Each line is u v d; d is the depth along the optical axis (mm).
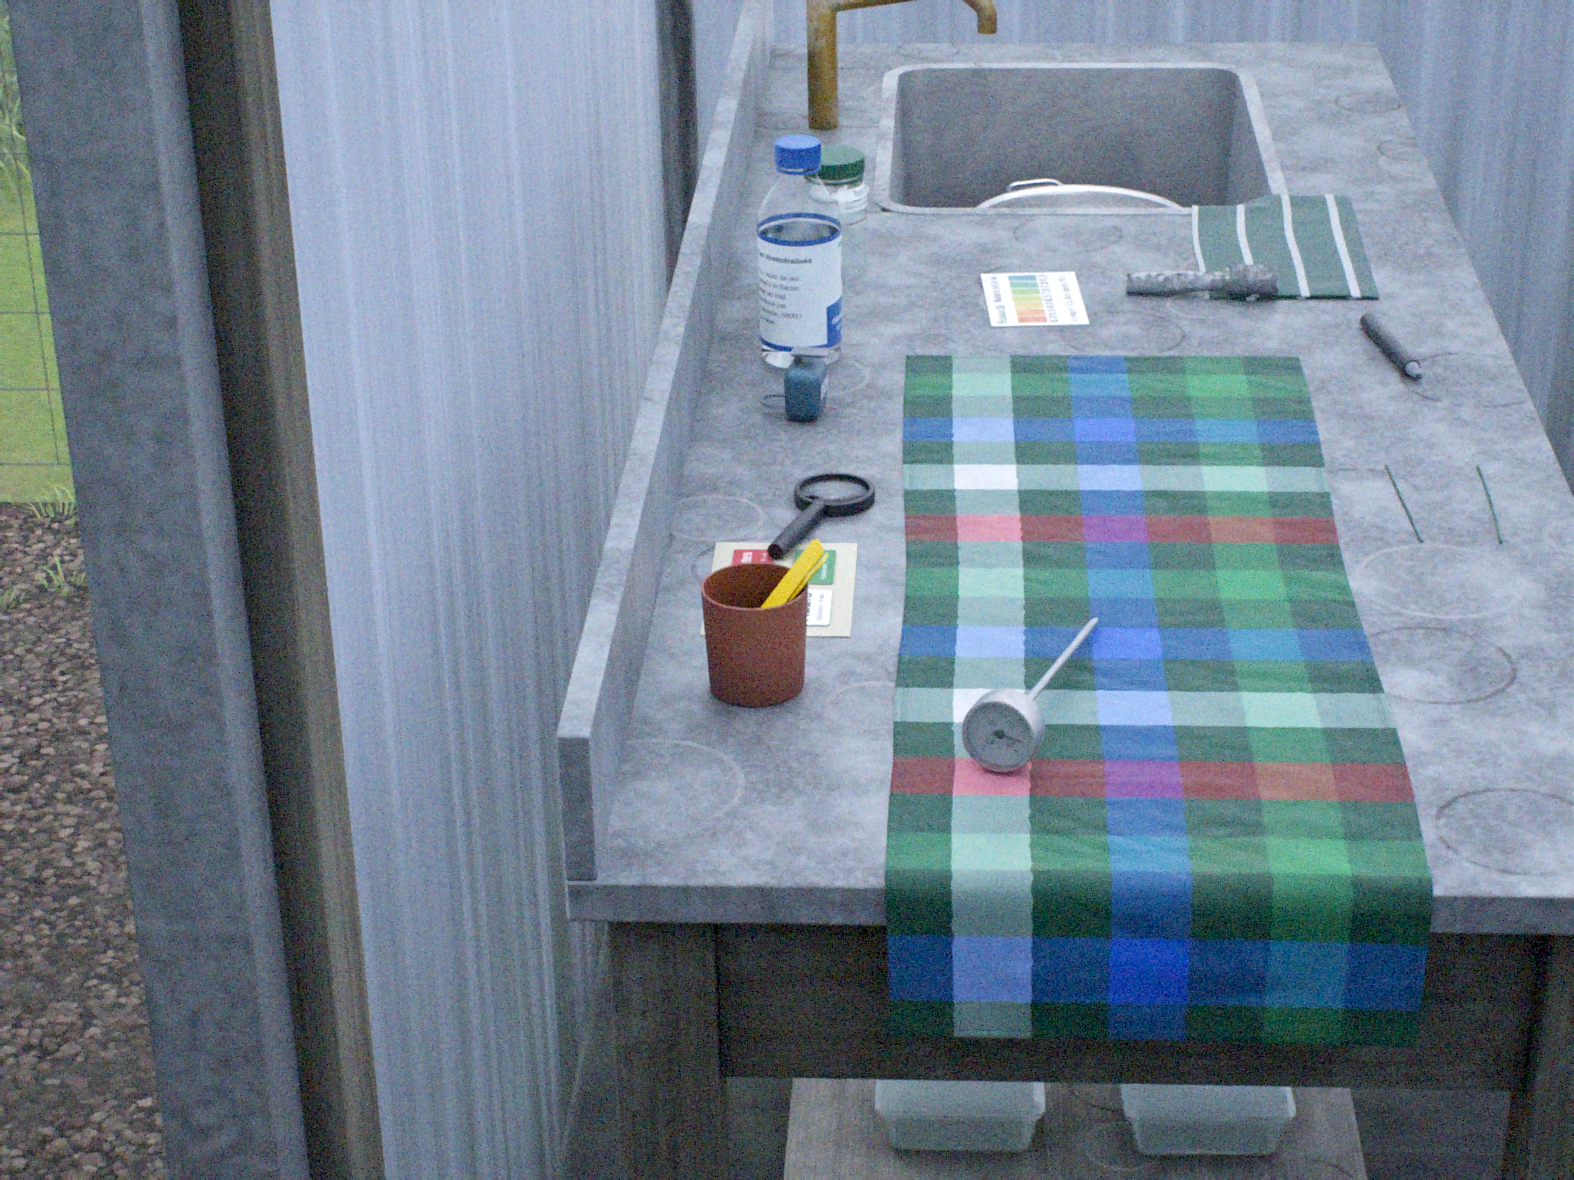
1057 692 1975
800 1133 2635
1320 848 1792
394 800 2062
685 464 2325
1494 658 2008
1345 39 3746
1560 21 3721
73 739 3765
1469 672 1991
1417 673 1991
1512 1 3713
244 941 1497
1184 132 3290
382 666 2015
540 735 2782
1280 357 2498
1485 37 3735
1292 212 2821
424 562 2170
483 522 2438
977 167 3319
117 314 1346
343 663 1887
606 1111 3036
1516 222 3842
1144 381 2457
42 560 4241
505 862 2572
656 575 2110
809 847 1806
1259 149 2999
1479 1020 1847
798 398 2383
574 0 2983
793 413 2390
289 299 1452
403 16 2071
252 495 1451
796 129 3091
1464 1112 3006
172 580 1406
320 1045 1596
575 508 3023
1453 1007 1844
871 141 3050
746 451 2345
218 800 1460
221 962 1503
